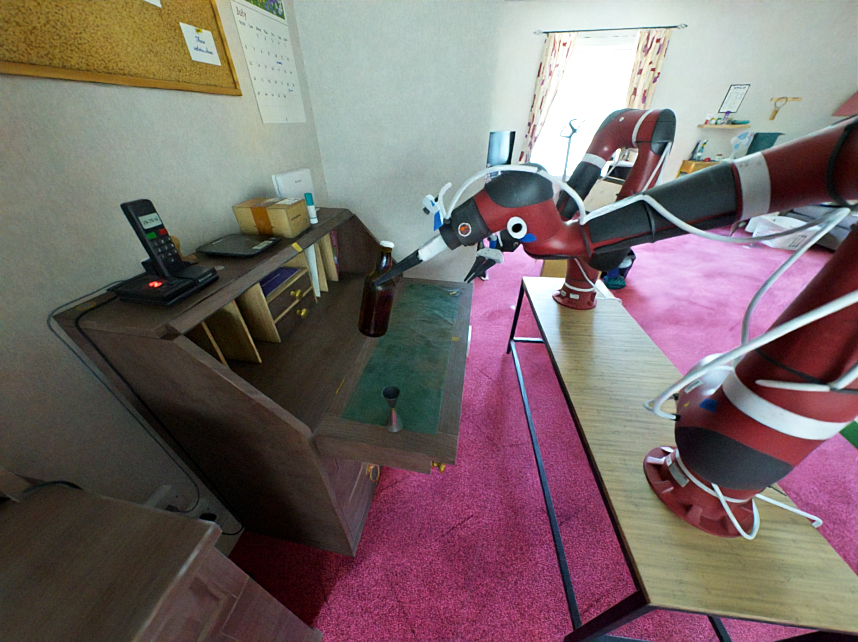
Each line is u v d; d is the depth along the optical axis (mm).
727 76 3975
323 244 1162
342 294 1158
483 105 1171
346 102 1253
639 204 468
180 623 388
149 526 395
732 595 546
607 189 1142
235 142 916
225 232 916
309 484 750
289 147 1169
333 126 1315
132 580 348
